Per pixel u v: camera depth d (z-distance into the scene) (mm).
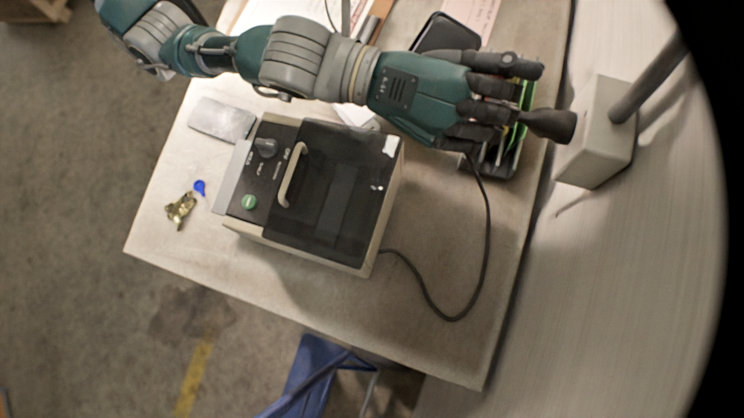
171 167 747
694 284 176
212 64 484
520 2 625
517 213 559
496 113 315
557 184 504
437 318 560
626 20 356
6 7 2253
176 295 1716
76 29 2338
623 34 362
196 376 1609
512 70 294
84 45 2273
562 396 304
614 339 252
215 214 698
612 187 326
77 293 1873
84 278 1880
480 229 569
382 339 575
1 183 2223
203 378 1599
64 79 2255
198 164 731
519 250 548
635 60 322
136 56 575
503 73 303
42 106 2261
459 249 572
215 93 757
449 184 596
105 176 1980
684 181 210
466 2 651
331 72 355
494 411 474
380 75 345
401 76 334
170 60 530
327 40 369
